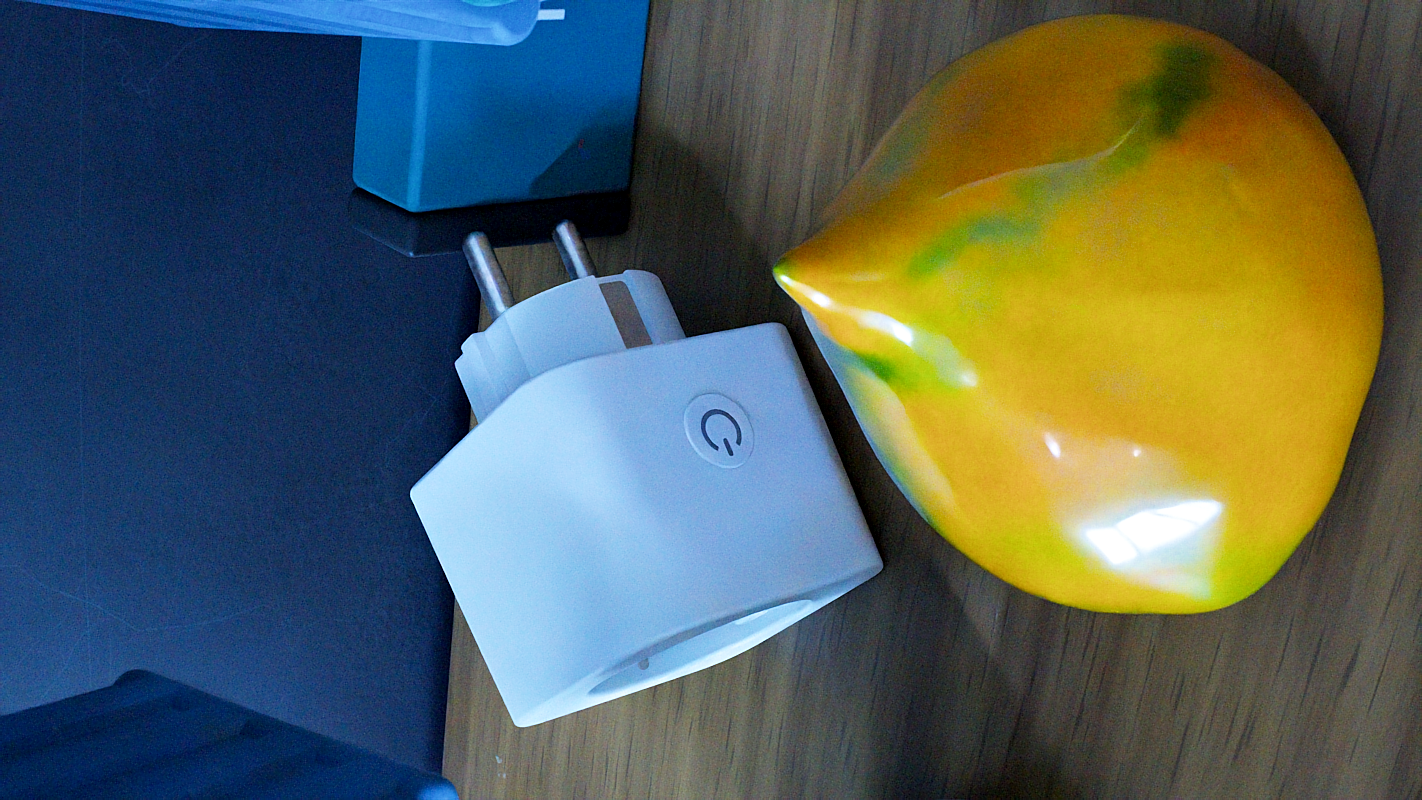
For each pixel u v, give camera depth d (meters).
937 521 0.228
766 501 0.285
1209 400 0.201
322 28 0.090
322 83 0.350
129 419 0.350
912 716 0.302
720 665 0.340
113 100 0.322
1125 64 0.210
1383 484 0.227
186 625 0.377
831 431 0.307
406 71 0.302
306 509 0.387
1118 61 0.211
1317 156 0.205
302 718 0.408
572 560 0.276
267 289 0.360
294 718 0.406
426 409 0.398
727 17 0.311
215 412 0.363
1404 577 0.226
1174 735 0.260
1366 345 0.206
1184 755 0.259
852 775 0.316
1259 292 0.199
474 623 0.301
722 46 0.313
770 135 0.307
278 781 0.093
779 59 0.302
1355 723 0.235
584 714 0.377
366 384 0.385
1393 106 0.217
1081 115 0.207
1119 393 0.202
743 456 0.286
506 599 0.292
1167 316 0.200
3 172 0.313
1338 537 0.234
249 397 0.367
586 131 0.326
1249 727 0.249
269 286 0.360
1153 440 0.203
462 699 0.415
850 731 0.315
